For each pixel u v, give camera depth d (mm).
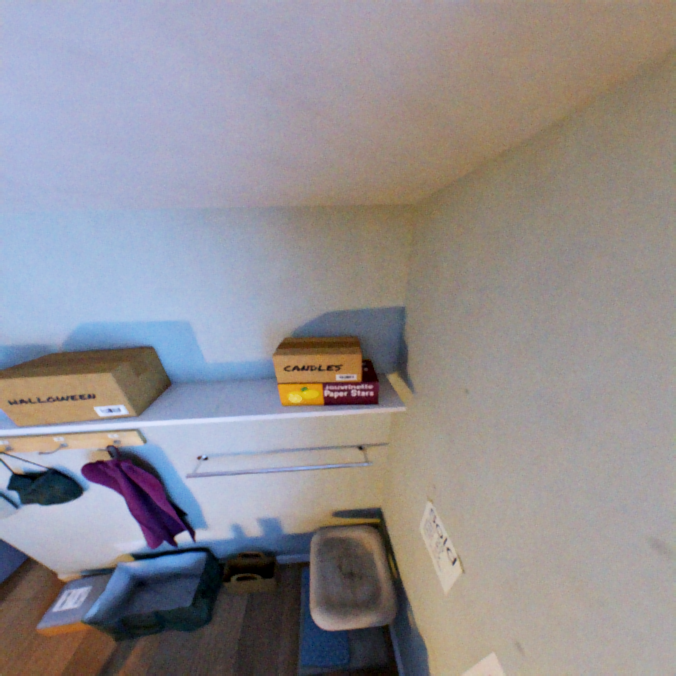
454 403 438
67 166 289
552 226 235
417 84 172
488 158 304
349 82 168
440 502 528
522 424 289
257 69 154
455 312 412
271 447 914
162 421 558
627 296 182
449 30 132
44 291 579
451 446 461
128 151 257
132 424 557
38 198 411
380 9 120
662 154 159
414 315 589
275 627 1173
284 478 1019
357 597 884
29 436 799
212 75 158
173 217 518
